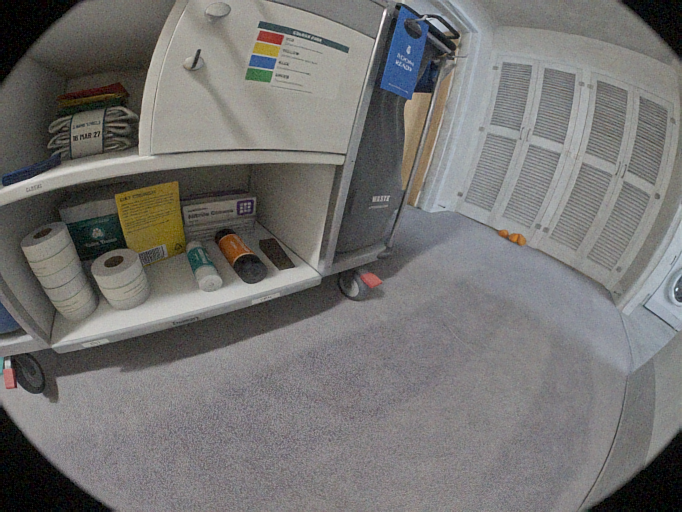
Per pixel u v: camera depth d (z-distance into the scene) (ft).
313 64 0.787
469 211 6.709
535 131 4.450
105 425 0.500
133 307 0.999
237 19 0.435
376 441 1.037
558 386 1.388
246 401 1.185
